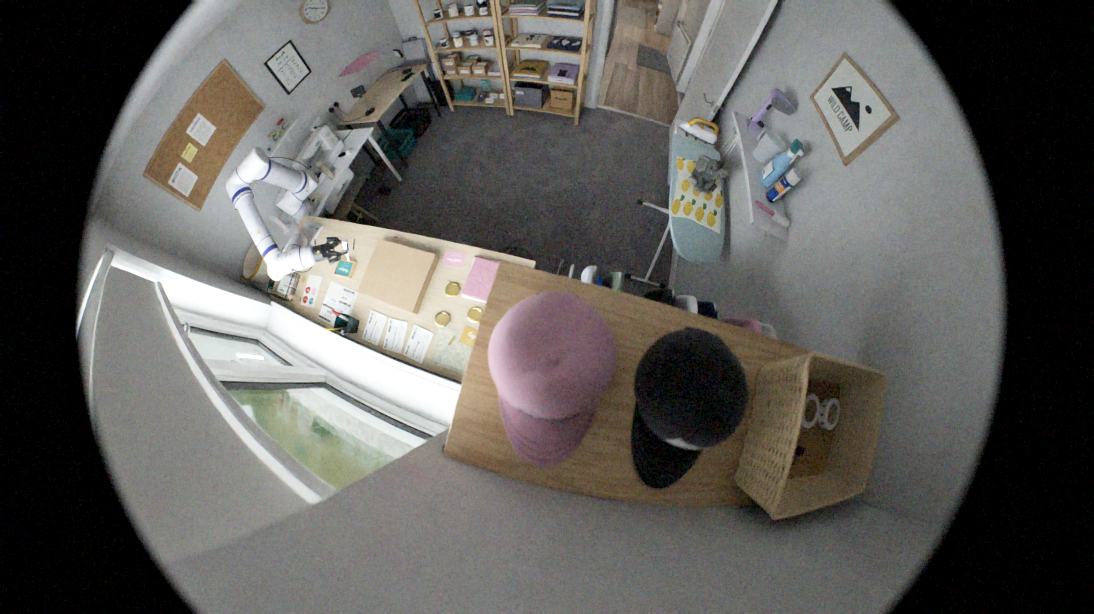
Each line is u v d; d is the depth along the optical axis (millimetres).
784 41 541
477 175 2336
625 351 411
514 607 120
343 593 76
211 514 65
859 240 414
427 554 156
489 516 251
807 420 352
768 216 790
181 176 485
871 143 291
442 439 452
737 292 1107
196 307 556
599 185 2287
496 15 1342
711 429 278
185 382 177
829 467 317
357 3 991
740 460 353
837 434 333
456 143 2442
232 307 785
